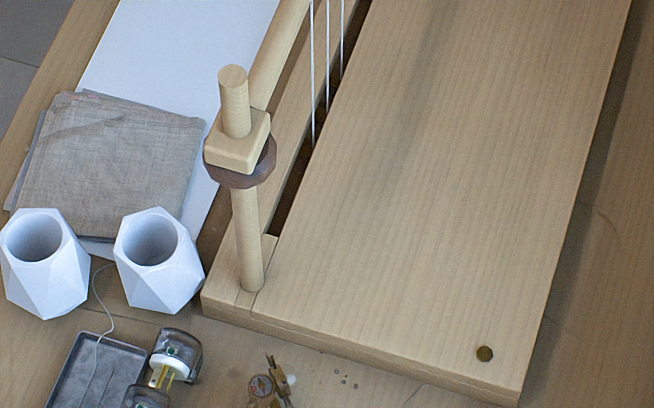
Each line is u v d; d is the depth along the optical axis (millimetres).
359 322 1325
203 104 1495
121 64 1520
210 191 1443
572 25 1491
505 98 1447
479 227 1374
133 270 1285
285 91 1452
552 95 1448
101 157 1448
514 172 1404
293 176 1455
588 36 1484
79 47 1536
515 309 1331
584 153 1414
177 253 1289
